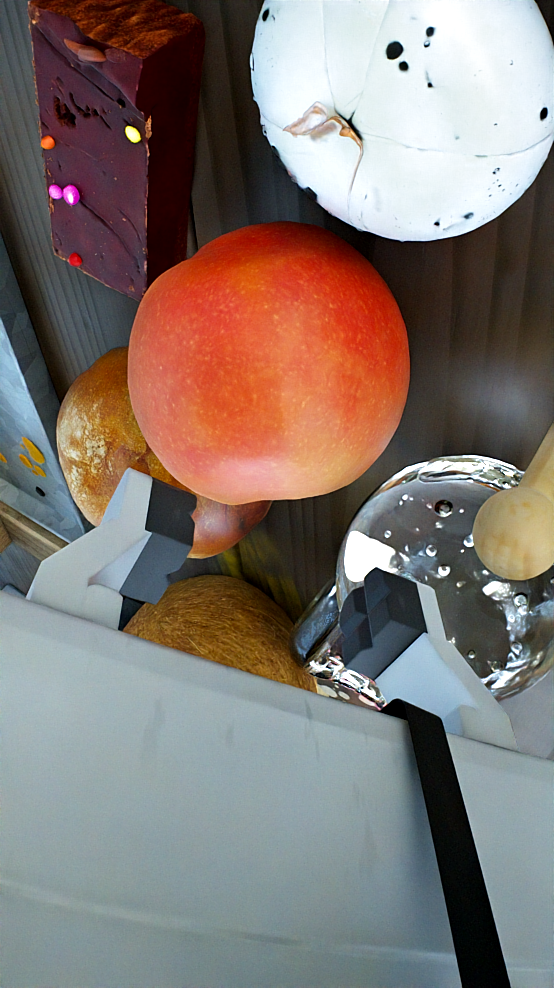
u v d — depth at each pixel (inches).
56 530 19.63
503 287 7.49
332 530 12.84
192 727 3.66
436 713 5.72
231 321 6.59
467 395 8.86
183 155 8.16
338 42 4.69
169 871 3.06
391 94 4.74
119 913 2.87
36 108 9.48
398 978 3.30
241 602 14.47
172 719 3.63
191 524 5.34
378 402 7.27
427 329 8.50
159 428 7.31
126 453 11.06
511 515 3.61
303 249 6.92
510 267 7.27
